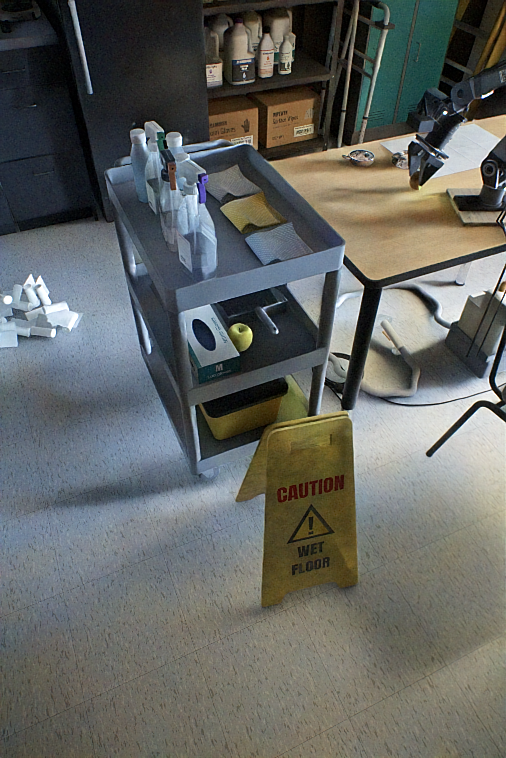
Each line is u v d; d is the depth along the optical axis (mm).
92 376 2159
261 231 1415
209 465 1707
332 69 3026
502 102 3648
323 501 1371
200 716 1364
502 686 1412
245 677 1424
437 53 3315
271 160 3442
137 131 1386
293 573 1494
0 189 2611
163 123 2613
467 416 1643
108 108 2466
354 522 1442
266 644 1480
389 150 1853
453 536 1697
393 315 2419
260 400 1673
